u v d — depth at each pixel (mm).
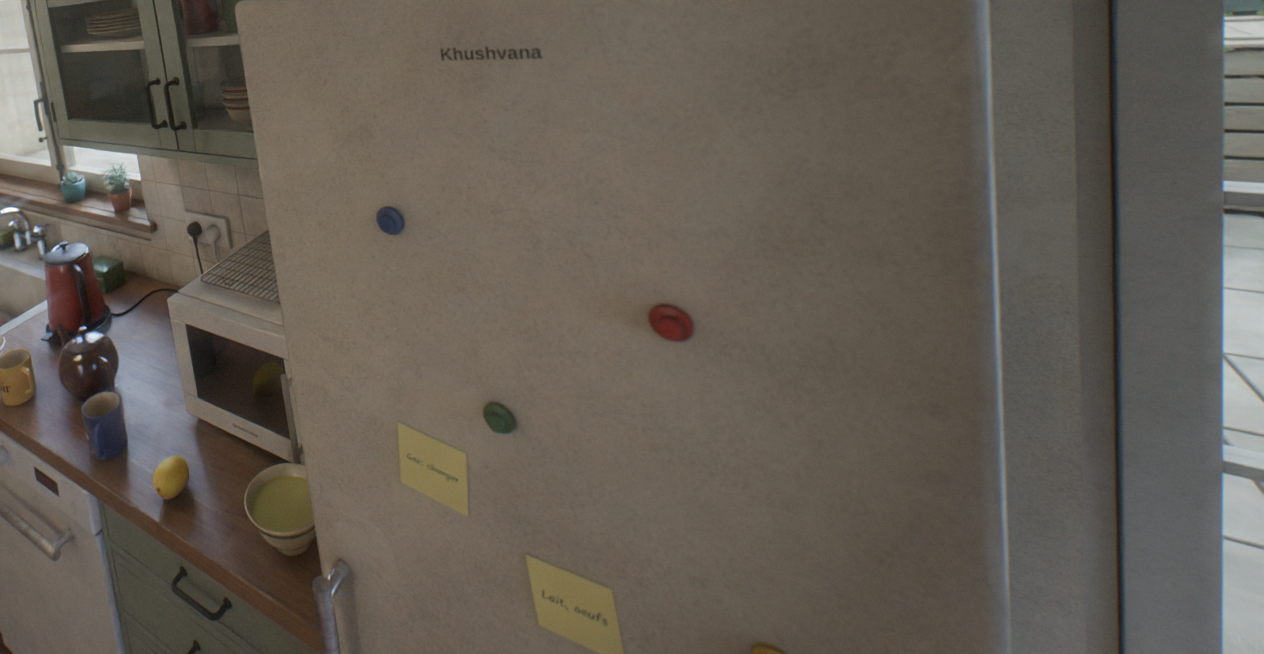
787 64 445
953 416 422
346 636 825
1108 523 861
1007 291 836
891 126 417
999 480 416
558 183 557
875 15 413
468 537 680
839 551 475
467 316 635
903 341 432
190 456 1244
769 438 490
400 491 728
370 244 694
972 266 405
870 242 433
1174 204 775
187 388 1332
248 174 1658
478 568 679
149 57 1352
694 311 508
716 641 540
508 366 617
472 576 686
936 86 401
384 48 642
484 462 652
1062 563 847
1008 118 809
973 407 416
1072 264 796
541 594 636
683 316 509
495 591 670
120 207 2065
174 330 1326
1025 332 832
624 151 520
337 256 726
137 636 1292
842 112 431
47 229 2358
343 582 788
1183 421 800
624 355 547
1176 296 786
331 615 760
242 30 757
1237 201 749
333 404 769
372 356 719
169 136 1355
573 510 601
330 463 790
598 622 603
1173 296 788
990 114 394
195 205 1811
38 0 1580
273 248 789
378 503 751
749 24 454
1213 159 752
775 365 480
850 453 460
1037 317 823
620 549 579
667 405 532
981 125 393
